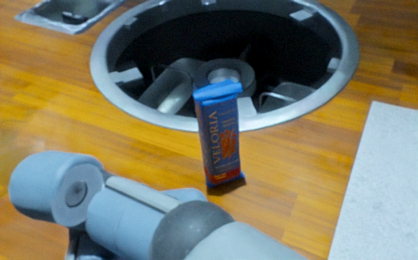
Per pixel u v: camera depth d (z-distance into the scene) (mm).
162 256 67
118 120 441
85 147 412
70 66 528
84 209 80
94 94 479
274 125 421
